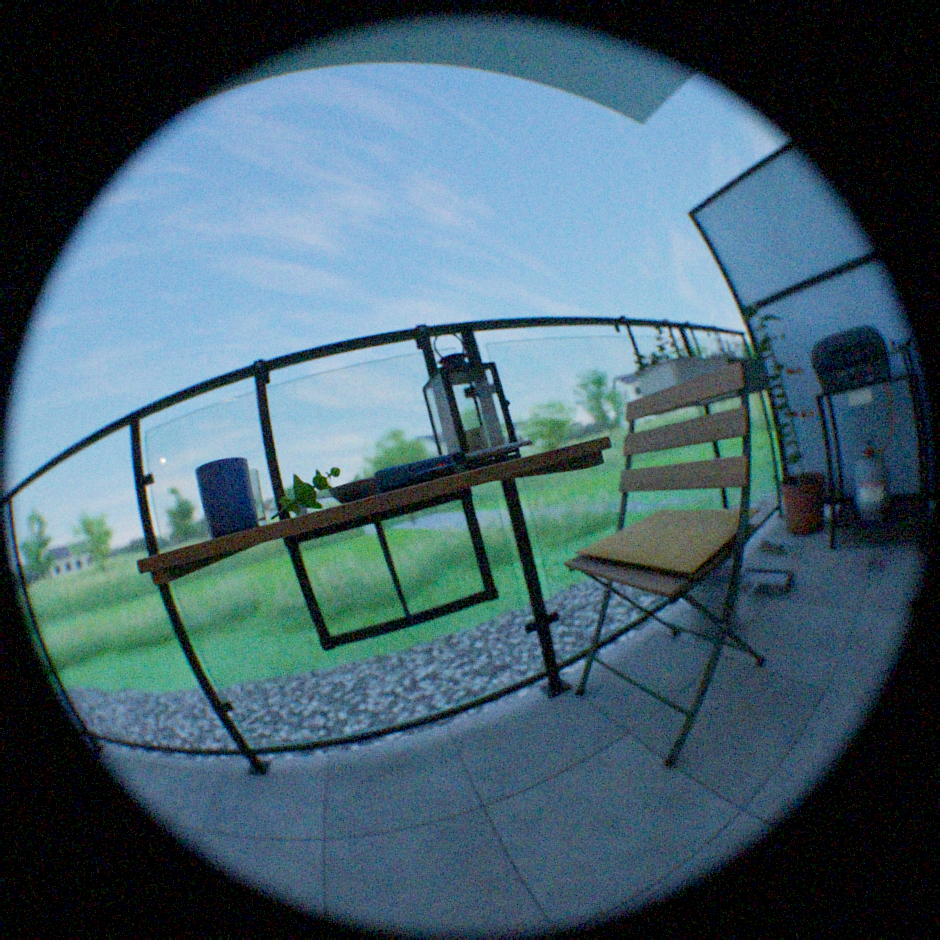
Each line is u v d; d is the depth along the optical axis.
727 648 0.722
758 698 0.469
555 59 0.686
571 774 0.525
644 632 1.024
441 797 0.530
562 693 0.855
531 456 0.387
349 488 0.465
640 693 0.725
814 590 0.685
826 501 1.071
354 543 10.088
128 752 0.417
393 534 9.716
